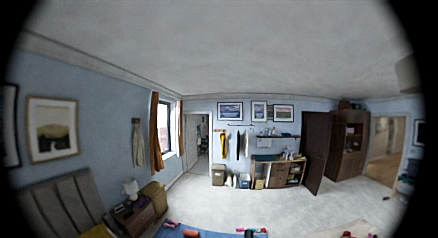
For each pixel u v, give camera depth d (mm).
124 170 1054
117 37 464
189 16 446
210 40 696
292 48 635
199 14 436
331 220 607
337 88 1133
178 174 2590
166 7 353
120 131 1063
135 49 672
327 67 707
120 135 1060
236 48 789
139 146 1314
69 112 433
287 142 2234
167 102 2422
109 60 700
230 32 595
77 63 430
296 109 2162
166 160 2120
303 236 616
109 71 809
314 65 769
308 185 1569
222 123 2618
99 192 626
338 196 948
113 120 959
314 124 1700
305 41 501
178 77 1472
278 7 314
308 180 1626
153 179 1623
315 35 403
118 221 615
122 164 1040
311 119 1810
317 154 1508
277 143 2300
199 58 977
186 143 3018
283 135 2145
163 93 1846
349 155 1246
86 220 320
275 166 1885
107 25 326
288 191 1701
